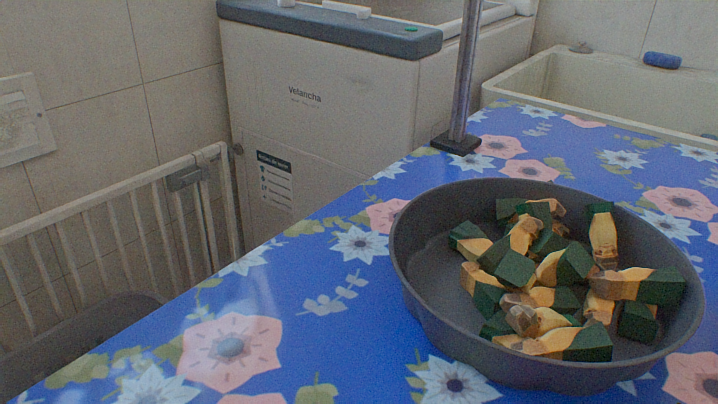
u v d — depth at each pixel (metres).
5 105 0.973
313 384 0.405
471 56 0.712
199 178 1.308
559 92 1.390
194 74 1.312
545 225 0.526
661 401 0.398
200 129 1.386
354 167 1.169
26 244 1.110
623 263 0.536
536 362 0.371
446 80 1.082
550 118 0.907
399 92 1.007
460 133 0.771
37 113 1.025
